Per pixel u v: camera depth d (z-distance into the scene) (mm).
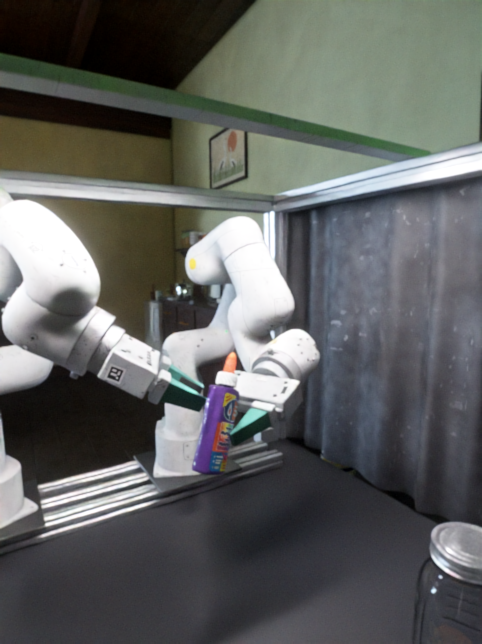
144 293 4782
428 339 716
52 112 4077
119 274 4615
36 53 3729
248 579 584
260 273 648
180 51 3761
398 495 2050
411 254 740
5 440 2761
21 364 680
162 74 4211
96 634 493
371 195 767
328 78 2443
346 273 871
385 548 645
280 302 635
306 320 1020
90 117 4259
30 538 657
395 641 479
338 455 931
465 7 1690
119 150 4469
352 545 654
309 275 985
